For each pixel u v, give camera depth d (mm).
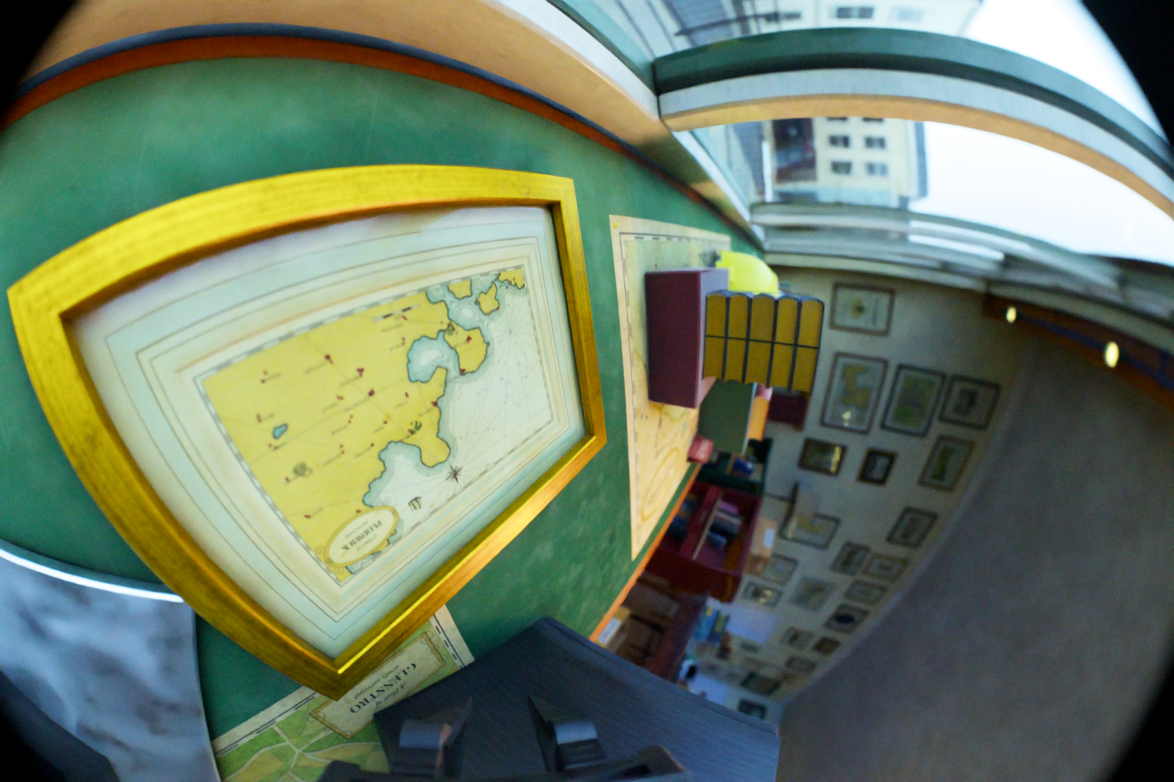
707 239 650
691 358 407
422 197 131
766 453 2857
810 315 314
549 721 111
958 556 1769
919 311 1790
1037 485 922
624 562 545
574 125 232
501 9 88
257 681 93
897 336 2006
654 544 706
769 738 171
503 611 278
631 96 198
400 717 163
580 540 383
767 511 3582
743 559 1820
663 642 1282
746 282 576
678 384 436
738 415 734
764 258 2346
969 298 1421
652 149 322
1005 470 1360
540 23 106
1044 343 914
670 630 1335
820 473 2973
